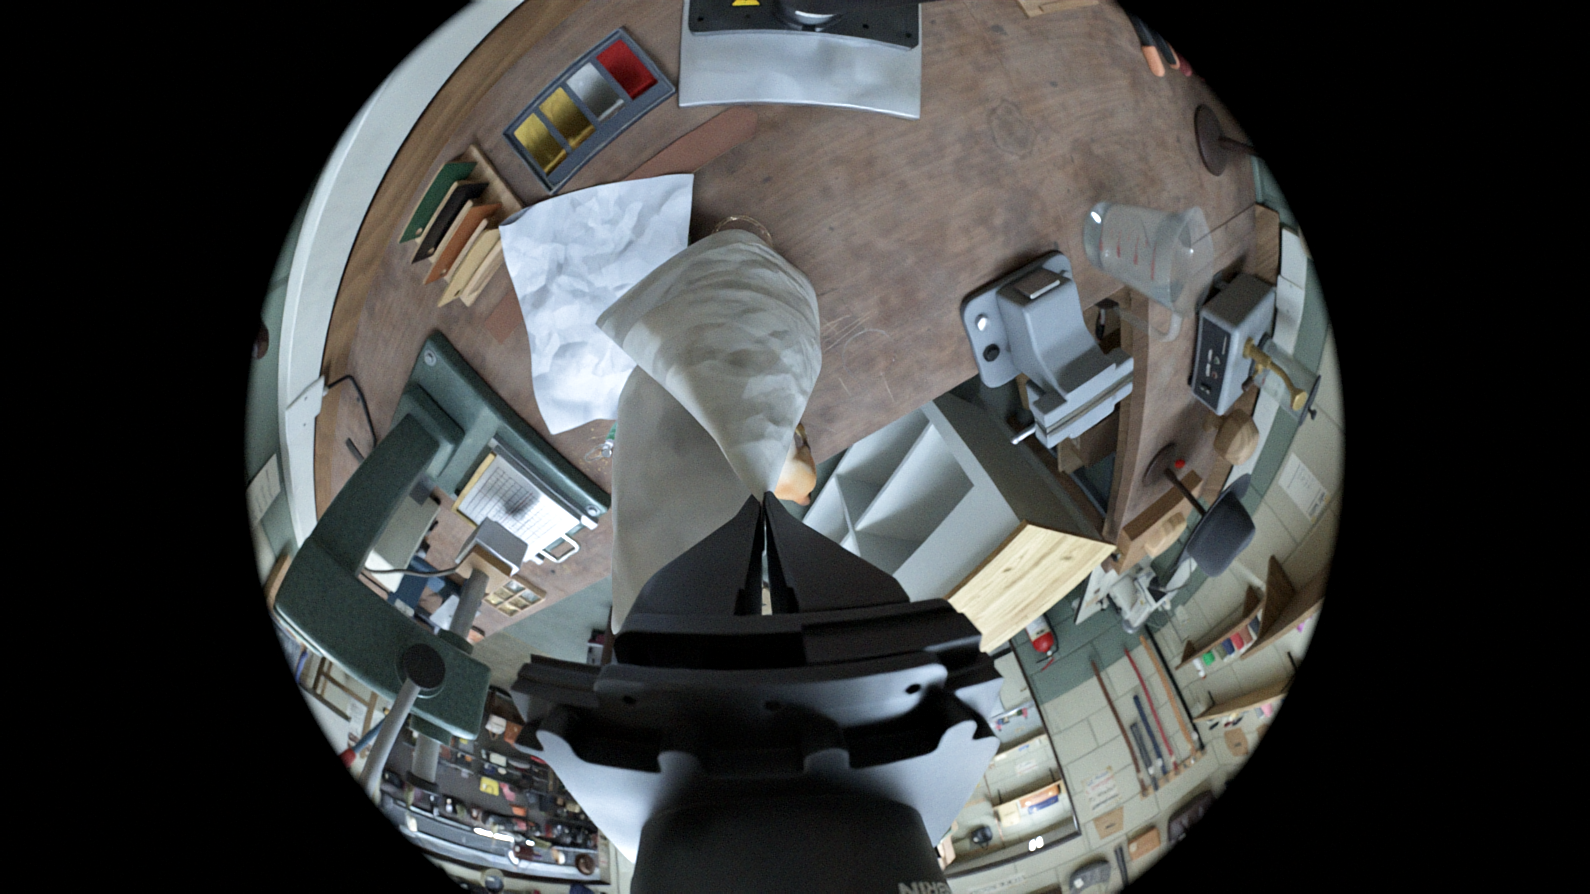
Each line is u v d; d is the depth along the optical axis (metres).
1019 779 2.970
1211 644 0.717
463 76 0.109
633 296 0.206
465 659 0.230
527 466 0.388
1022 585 0.789
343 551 0.156
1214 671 0.770
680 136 0.242
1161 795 0.646
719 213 0.293
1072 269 0.346
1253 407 0.485
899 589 0.064
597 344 0.330
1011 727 3.578
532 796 2.999
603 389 0.381
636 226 0.280
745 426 0.138
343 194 0.083
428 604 0.651
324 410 0.249
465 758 2.552
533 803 3.000
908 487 1.181
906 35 0.179
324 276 0.120
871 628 0.055
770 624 0.055
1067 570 0.804
